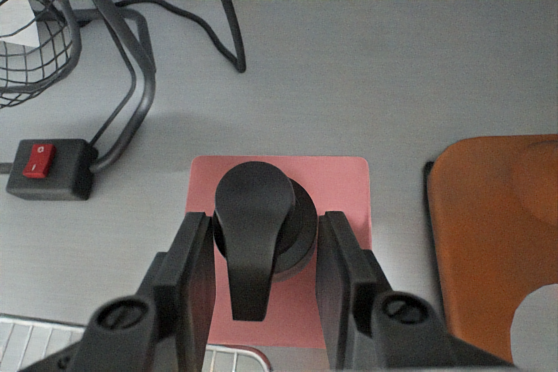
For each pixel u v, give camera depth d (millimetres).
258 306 91
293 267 117
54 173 280
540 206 240
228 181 99
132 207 294
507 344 220
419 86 315
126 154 311
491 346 220
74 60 265
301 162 160
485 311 227
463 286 233
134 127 304
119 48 266
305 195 122
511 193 251
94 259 281
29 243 289
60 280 278
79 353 62
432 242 269
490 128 297
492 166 259
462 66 319
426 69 321
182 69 338
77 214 295
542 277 231
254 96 322
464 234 244
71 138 320
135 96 331
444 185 256
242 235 93
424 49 328
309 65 330
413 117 305
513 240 240
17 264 284
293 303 137
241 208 96
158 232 286
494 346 220
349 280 81
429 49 328
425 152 294
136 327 68
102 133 298
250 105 320
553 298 251
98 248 284
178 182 299
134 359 61
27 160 286
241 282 92
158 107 325
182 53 344
